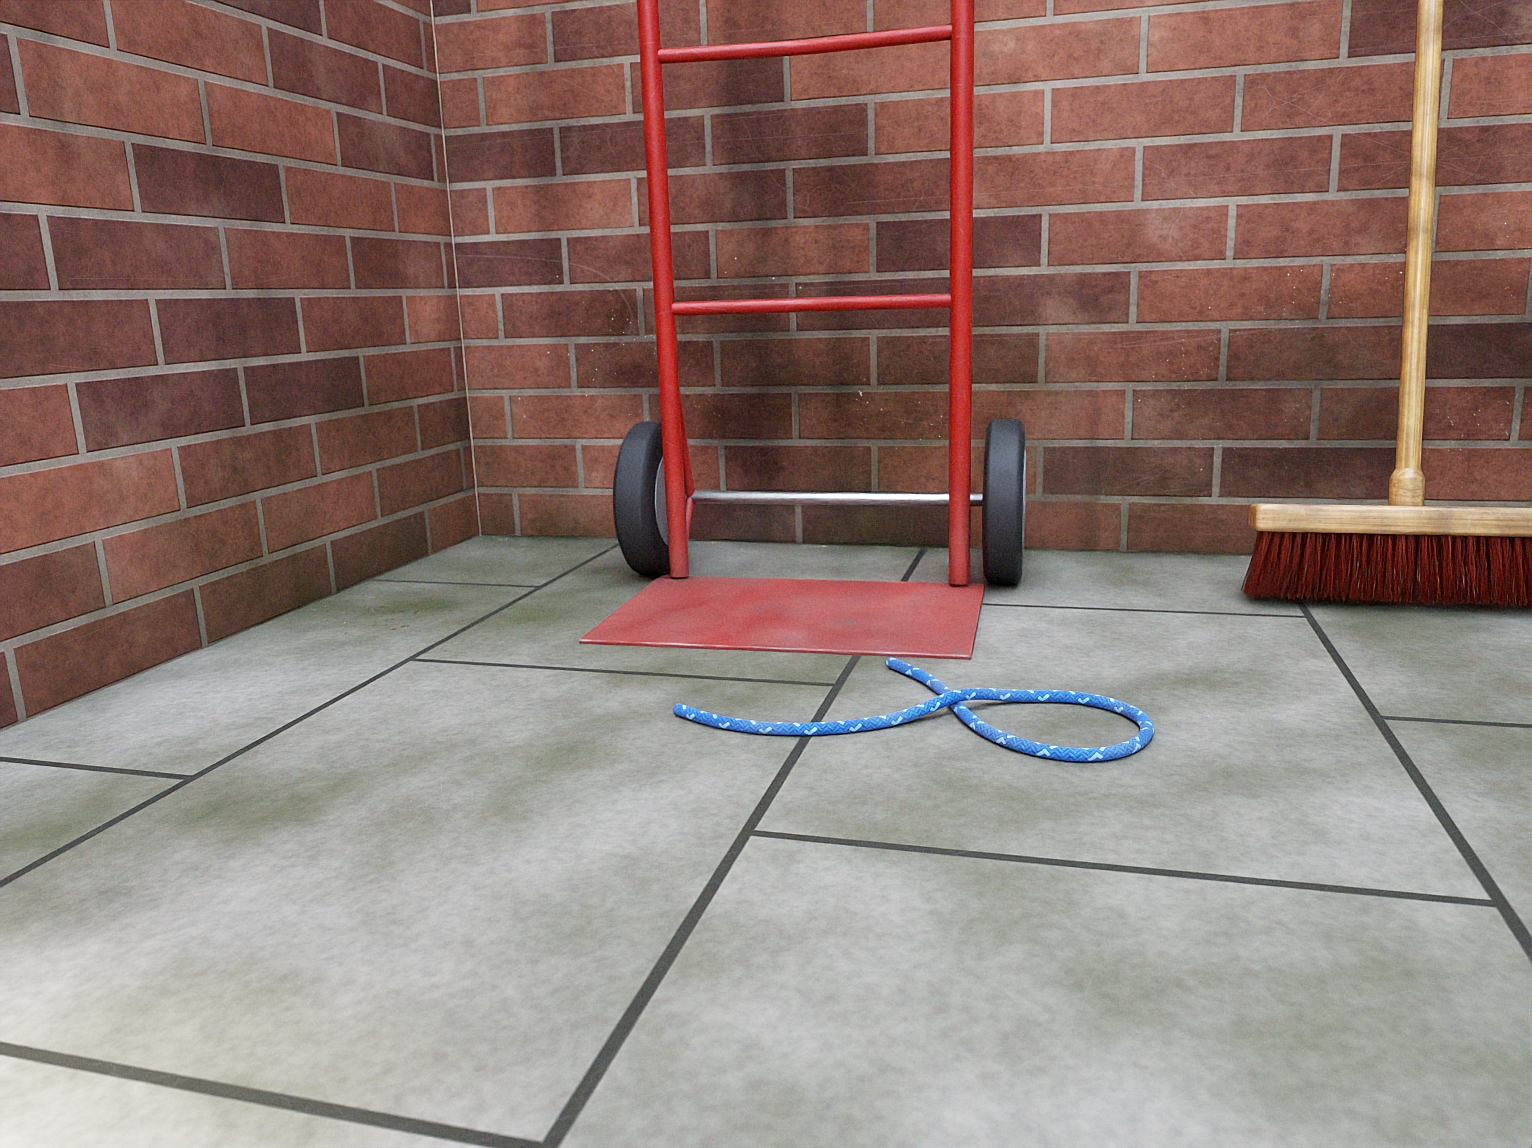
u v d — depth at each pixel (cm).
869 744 90.1
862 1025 55.5
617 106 156.1
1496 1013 54.7
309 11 135.0
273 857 74.6
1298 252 138.3
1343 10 131.1
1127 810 77.3
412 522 159.6
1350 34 131.5
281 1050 55.0
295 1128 49.6
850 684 104.2
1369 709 94.0
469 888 69.8
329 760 90.4
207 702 104.9
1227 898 65.8
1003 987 58.1
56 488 103.7
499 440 172.9
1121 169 141.3
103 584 109.1
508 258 165.6
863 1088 51.0
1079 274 145.5
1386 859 69.6
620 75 155.0
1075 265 145.4
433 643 121.2
